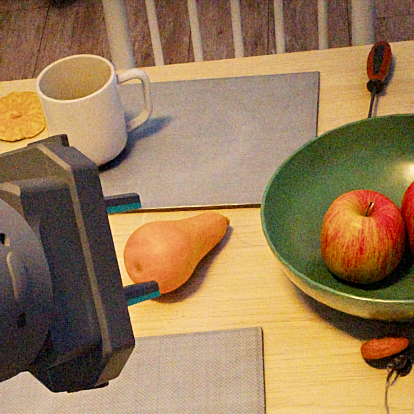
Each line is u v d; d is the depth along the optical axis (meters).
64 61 1.251
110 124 1.232
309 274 1.088
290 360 1.057
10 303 0.497
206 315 1.111
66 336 0.557
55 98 1.270
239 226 1.186
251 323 1.094
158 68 1.392
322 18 1.756
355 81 1.313
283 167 1.127
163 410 1.034
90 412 1.046
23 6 2.974
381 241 1.048
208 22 2.790
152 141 1.291
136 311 1.129
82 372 0.590
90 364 0.587
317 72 1.326
